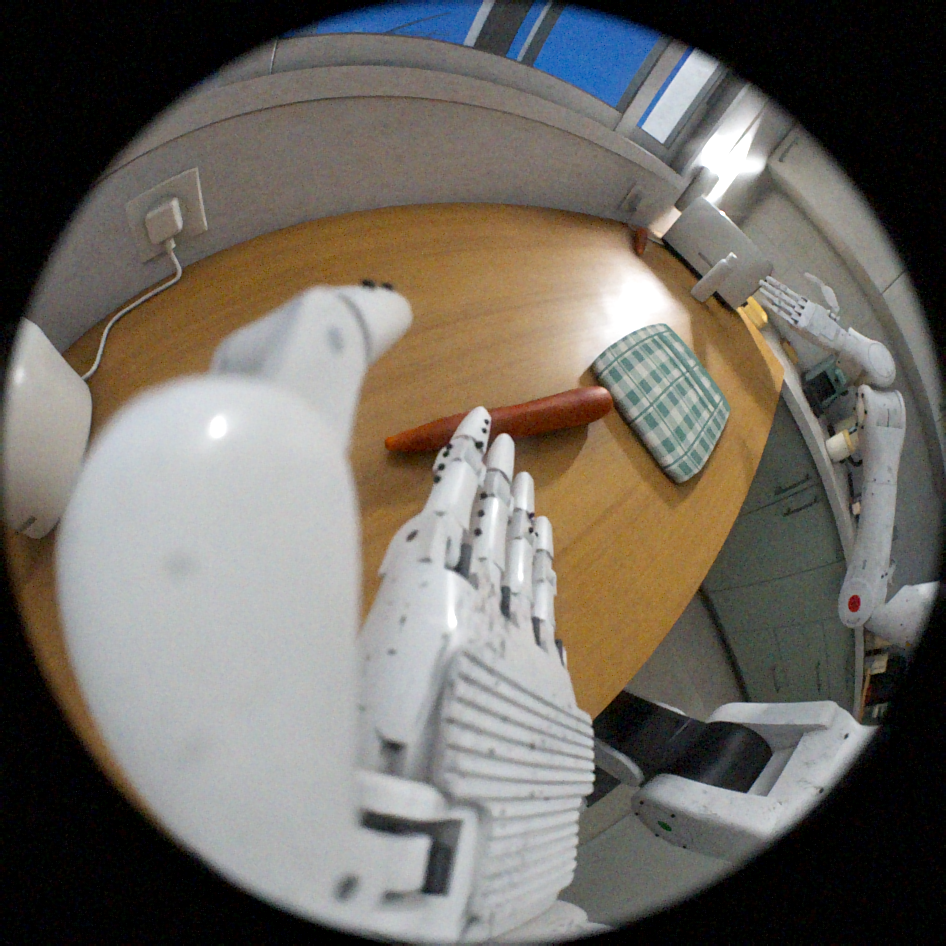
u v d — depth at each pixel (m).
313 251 0.247
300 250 0.243
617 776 0.318
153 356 0.163
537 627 0.096
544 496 0.214
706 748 0.229
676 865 0.319
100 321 0.147
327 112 0.147
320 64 0.085
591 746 0.068
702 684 1.155
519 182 0.366
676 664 1.163
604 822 0.763
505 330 0.264
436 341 0.238
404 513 0.184
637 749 0.305
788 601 0.837
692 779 0.192
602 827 0.748
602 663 0.181
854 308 0.489
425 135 0.231
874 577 0.178
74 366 0.124
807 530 0.720
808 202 0.336
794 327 0.315
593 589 0.199
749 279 0.462
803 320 0.295
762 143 0.274
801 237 0.552
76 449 0.100
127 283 0.153
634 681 1.086
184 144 0.079
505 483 0.133
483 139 0.265
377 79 0.128
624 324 0.332
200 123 0.070
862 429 0.226
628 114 0.256
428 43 0.101
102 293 0.130
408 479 0.193
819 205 0.296
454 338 0.244
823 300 0.622
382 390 0.210
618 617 0.196
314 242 0.252
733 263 0.380
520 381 0.246
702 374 0.336
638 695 0.432
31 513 0.054
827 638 0.639
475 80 0.164
